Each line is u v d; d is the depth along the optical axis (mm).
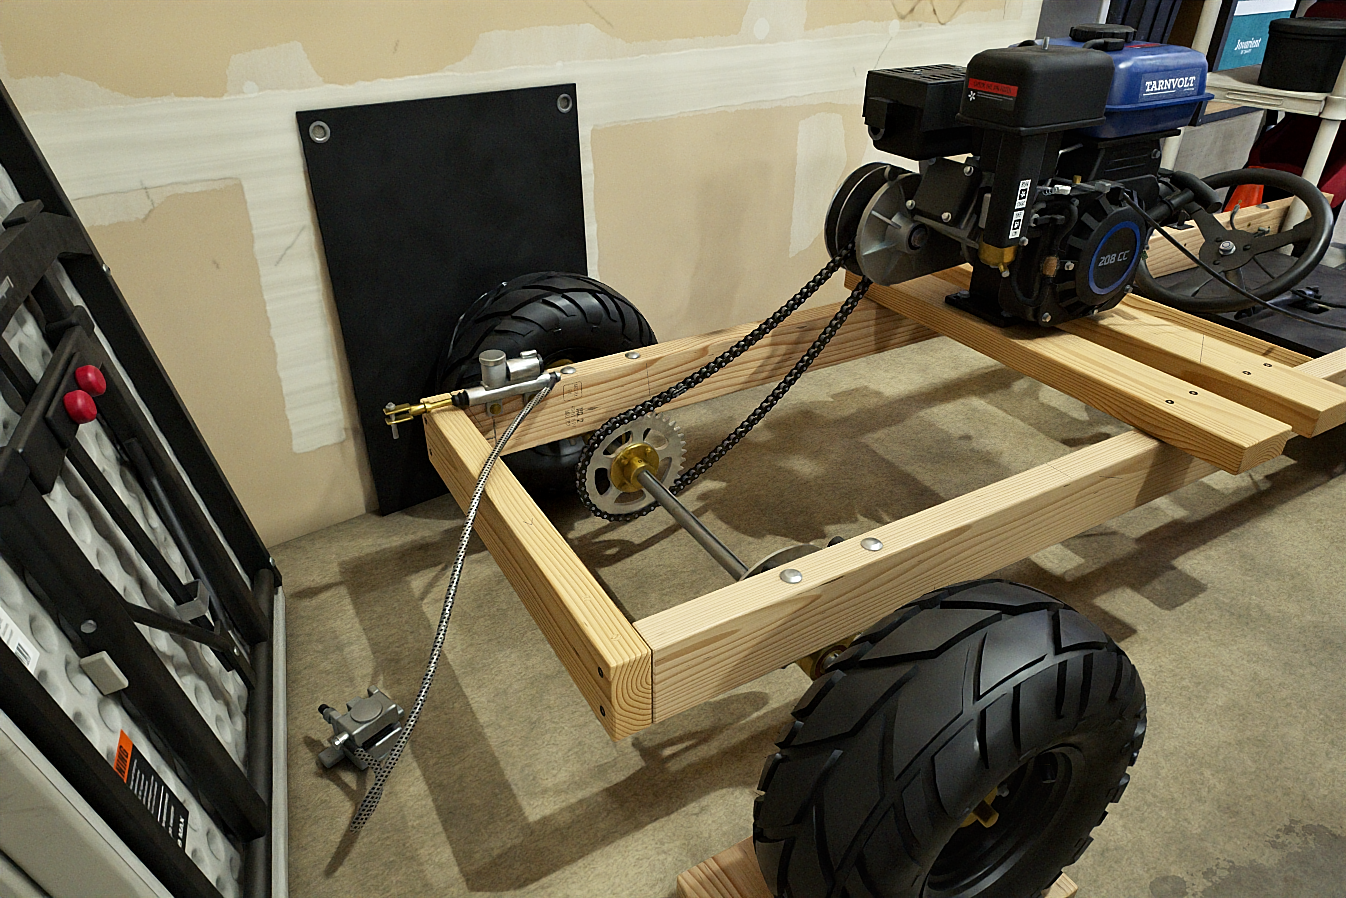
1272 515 1388
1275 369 1083
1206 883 853
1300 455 1546
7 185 826
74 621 634
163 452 888
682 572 1254
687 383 1142
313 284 1176
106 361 824
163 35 964
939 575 884
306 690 1056
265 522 1275
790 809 646
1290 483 1468
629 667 705
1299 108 1775
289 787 938
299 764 964
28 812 522
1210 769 969
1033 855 758
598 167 1371
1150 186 1123
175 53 977
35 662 589
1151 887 849
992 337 1180
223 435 1185
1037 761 706
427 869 859
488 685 1066
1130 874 861
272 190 1097
